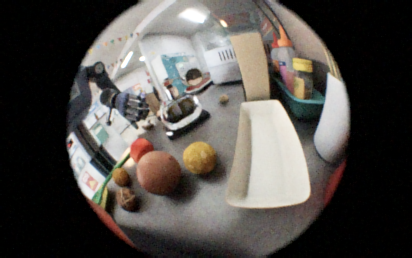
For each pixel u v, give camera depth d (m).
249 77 0.152
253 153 0.120
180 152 0.169
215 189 0.099
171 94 0.192
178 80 2.614
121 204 0.071
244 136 0.134
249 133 0.150
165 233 0.056
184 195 0.101
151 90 5.732
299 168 0.059
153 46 2.011
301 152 0.063
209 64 0.376
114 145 1.260
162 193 0.082
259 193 0.076
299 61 0.084
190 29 2.720
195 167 0.100
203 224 0.066
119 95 0.214
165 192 0.083
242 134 0.129
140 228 0.056
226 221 0.064
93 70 0.155
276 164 0.093
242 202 0.066
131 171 0.162
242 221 0.059
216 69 0.383
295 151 0.075
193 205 0.088
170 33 2.435
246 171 0.103
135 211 0.081
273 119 0.153
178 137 0.209
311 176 0.056
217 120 0.212
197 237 0.052
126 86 4.012
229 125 0.185
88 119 1.991
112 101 0.207
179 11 1.166
